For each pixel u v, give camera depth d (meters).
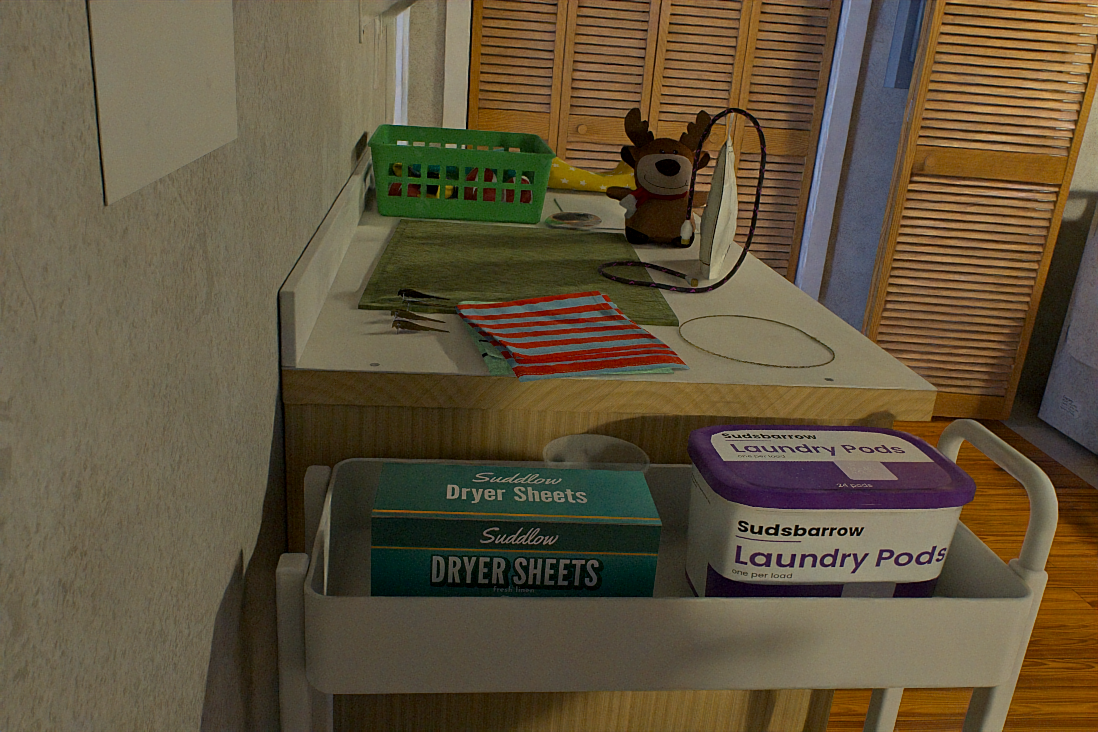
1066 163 2.896
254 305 0.590
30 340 0.262
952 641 0.590
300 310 0.704
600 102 3.020
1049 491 0.603
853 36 2.979
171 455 0.410
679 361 0.764
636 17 2.936
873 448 0.664
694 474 0.657
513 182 1.342
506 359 0.724
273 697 0.718
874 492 0.594
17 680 0.261
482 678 0.561
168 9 0.380
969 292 3.052
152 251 0.373
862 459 0.644
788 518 0.593
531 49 3.255
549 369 0.720
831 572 0.614
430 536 0.553
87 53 0.298
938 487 0.611
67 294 0.288
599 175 1.595
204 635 0.484
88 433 0.309
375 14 1.269
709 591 0.635
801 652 0.580
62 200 0.282
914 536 0.613
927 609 0.579
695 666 0.575
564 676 0.567
